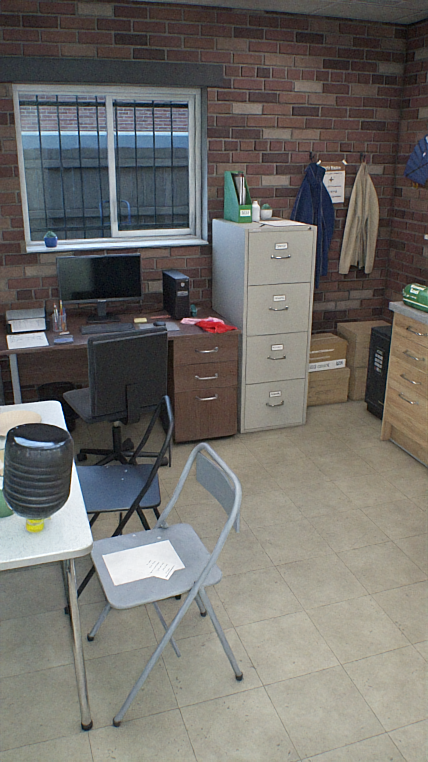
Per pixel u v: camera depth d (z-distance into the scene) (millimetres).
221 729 1929
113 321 3853
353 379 4516
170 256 4137
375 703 2021
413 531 2976
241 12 3740
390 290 4682
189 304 3883
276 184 4187
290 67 3951
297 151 4161
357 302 4706
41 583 2603
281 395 4028
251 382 3925
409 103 4189
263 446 3853
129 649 2254
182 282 3816
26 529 1701
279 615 2429
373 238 4490
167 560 2033
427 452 3582
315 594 2547
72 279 3770
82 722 1915
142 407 3278
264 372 3930
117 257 3806
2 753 1833
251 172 4105
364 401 4383
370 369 4264
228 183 3903
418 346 3453
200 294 4297
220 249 4023
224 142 3988
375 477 3482
